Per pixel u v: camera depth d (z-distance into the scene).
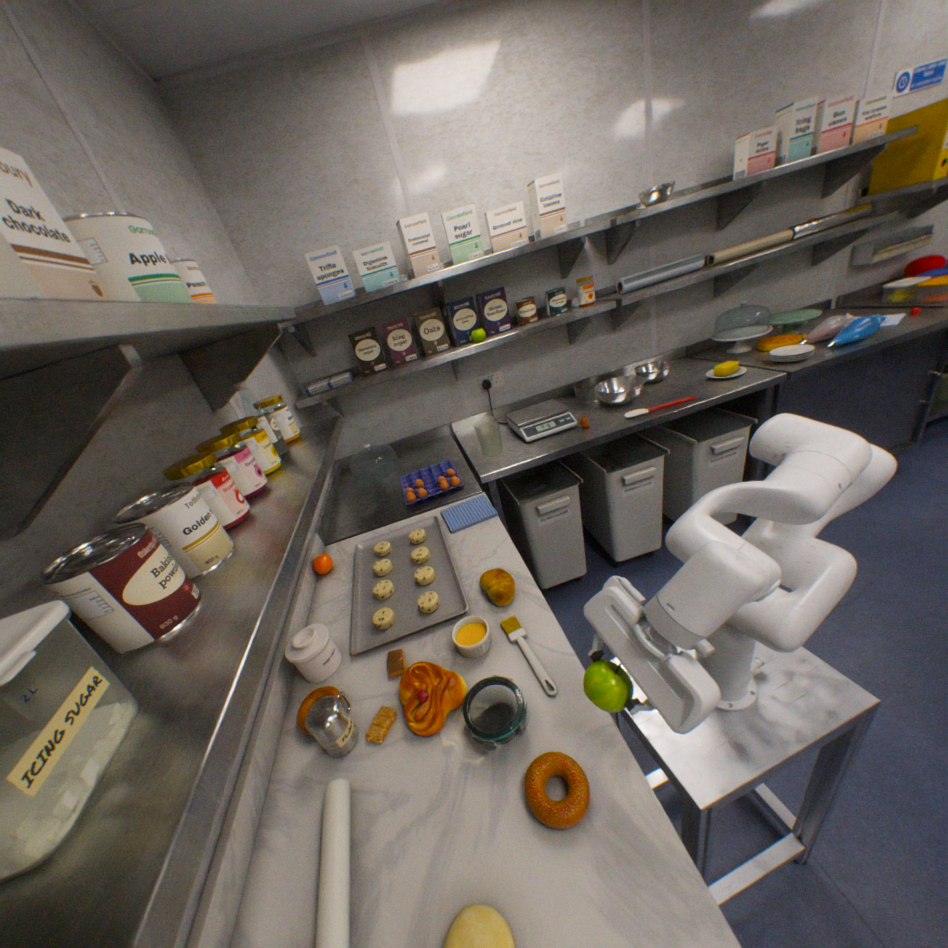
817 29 1.782
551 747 0.675
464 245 1.719
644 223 1.998
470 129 1.693
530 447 1.796
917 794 1.125
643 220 1.990
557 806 0.573
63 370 0.398
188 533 0.532
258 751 0.754
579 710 0.716
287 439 1.107
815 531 0.653
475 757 0.694
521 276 1.993
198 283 0.801
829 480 0.526
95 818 0.279
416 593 1.120
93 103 0.993
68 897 0.239
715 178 1.971
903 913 0.956
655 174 1.910
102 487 0.639
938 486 2.096
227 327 0.632
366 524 1.571
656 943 0.461
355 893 0.575
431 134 1.674
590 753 0.651
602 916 0.490
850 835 1.091
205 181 1.598
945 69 1.960
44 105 0.809
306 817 0.683
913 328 1.804
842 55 1.846
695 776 0.681
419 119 1.645
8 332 0.256
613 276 2.083
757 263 1.935
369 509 1.684
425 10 1.506
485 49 1.590
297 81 1.523
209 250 1.426
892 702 1.328
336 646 0.982
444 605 1.047
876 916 0.963
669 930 0.466
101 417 0.429
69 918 0.229
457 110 1.657
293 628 1.049
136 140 1.155
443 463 1.858
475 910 0.501
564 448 1.694
